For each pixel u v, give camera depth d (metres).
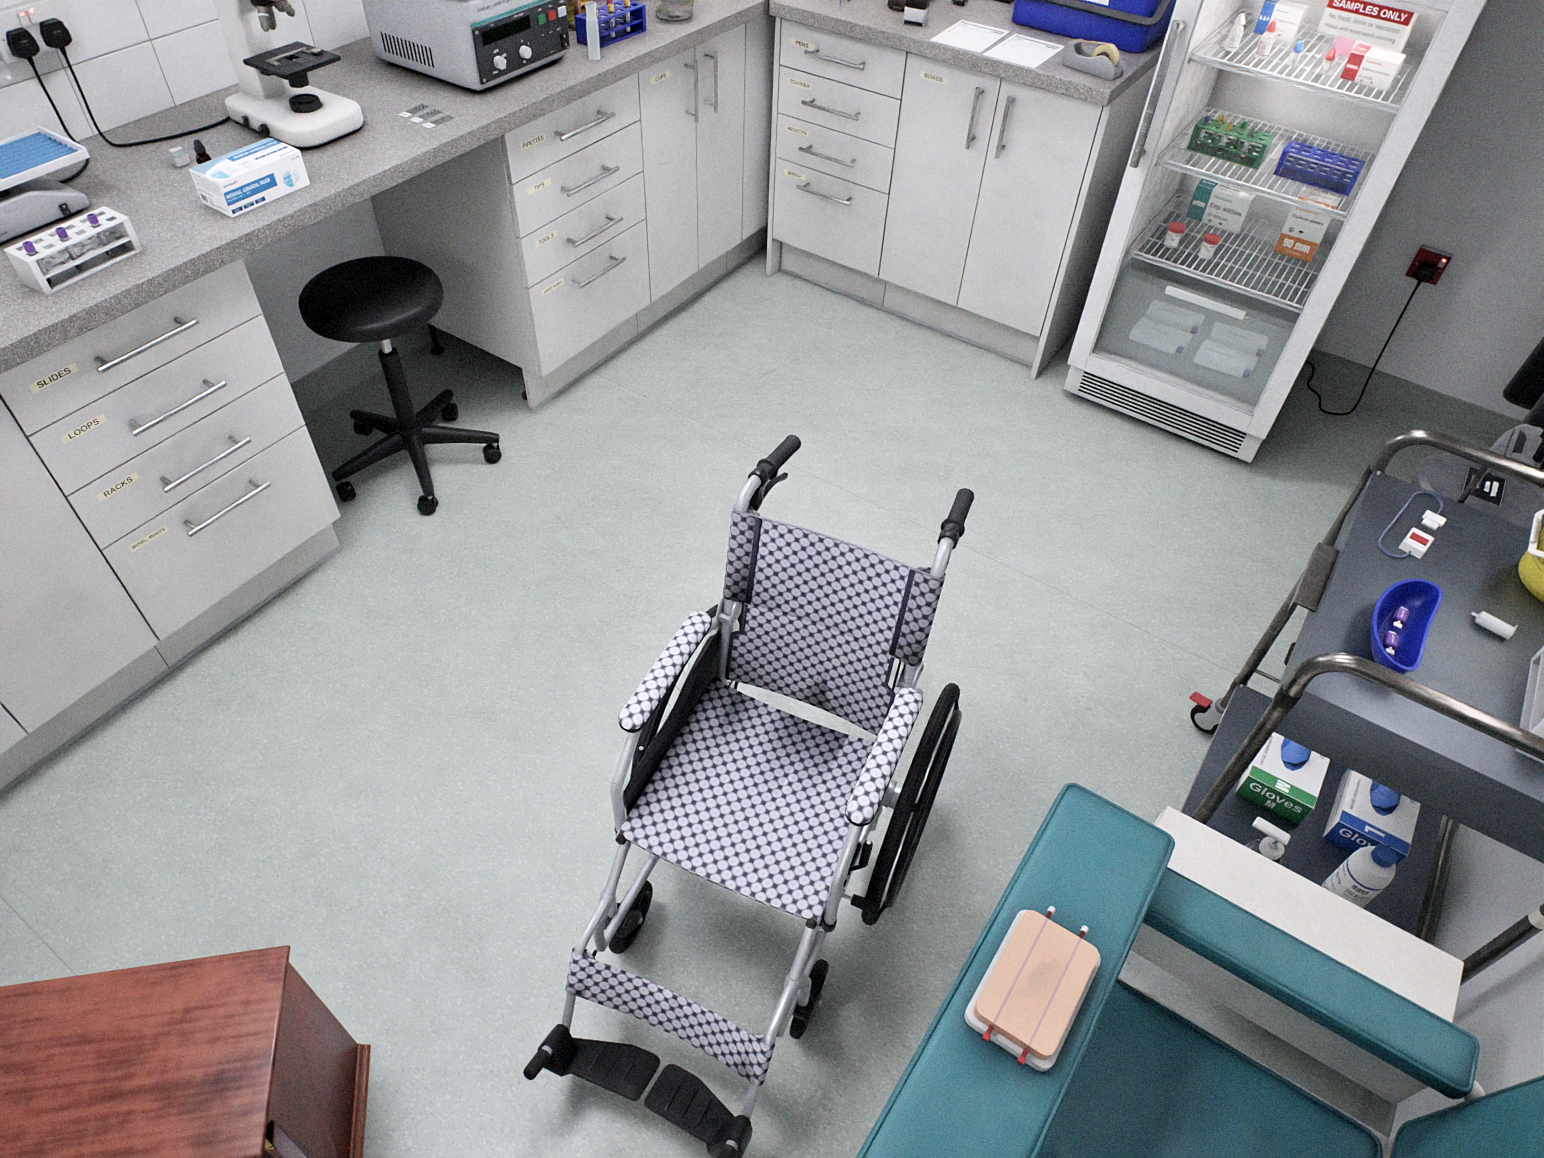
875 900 1.661
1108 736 2.237
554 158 2.486
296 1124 1.394
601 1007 1.796
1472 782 1.266
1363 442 3.003
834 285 3.470
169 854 1.965
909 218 3.063
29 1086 1.264
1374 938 1.292
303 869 1.955
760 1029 1.779
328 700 2.232
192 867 1.949
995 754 2.195
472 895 1.932
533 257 2.582
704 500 2.724
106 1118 1.243
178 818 2.020
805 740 1.728
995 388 3.122
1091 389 3.022
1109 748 2.215
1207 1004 1.833
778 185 3.268
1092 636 2.438
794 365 3.169
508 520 2.646
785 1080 1.721
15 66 1.945
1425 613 1.415
